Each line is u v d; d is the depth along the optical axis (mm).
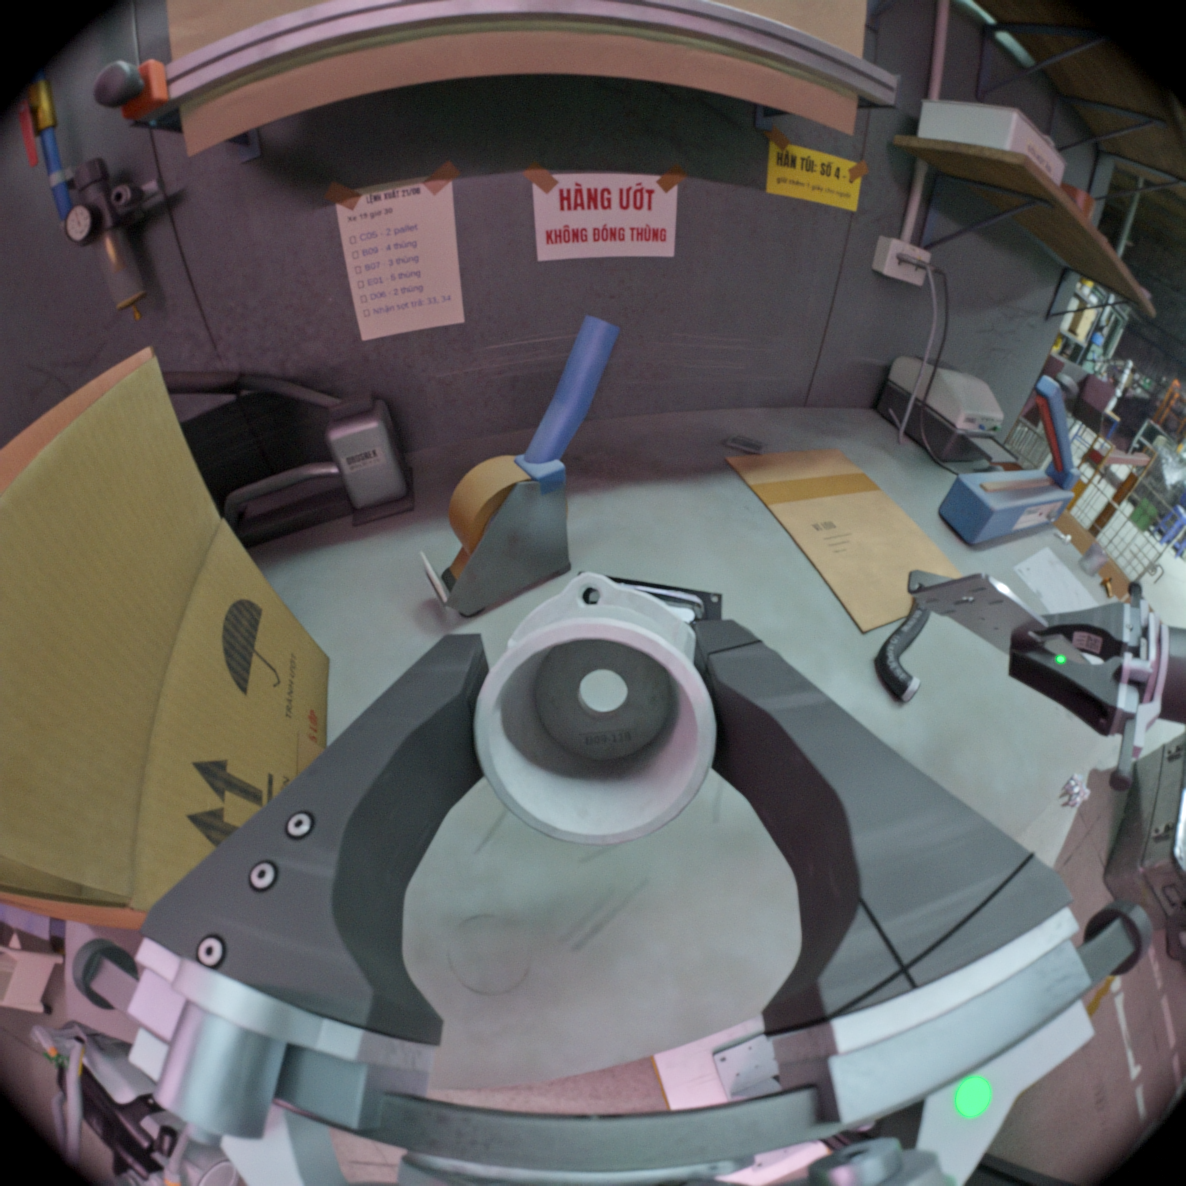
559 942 240
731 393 707
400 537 499
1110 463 733
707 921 248
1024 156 173
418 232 390
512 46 148
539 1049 189
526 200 396
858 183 407
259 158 238
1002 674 363
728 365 661
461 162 336
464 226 404
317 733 315
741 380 689
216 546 225
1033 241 452
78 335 259
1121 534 2048
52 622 81
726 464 600
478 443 639
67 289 204
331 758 62
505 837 289
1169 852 440
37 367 240
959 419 573
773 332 622
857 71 153
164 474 164
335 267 389
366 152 289
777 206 444
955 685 359
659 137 352
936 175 374
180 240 263
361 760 62
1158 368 3694
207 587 208
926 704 348
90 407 97
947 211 432
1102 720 128
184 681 170
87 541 104
